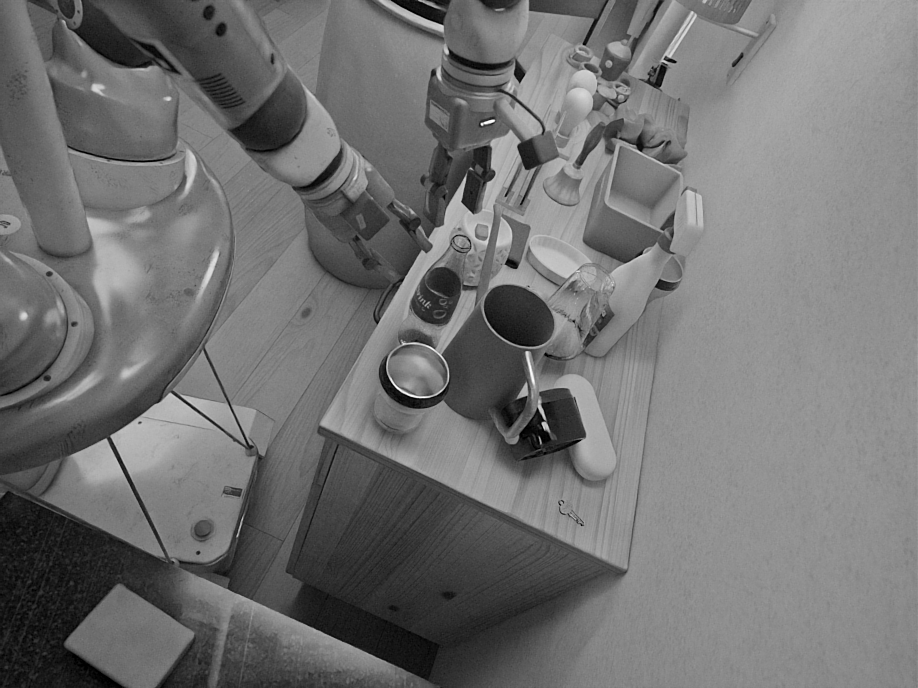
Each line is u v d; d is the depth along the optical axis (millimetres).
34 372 512
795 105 900
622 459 810
